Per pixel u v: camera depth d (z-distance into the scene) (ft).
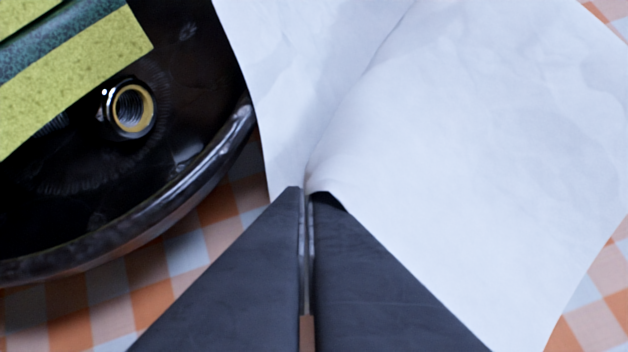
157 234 0.570
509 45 0.648
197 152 0.684
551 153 0.622
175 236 0.688
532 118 0.632
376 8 0.818
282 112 0.608
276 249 0.365
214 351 0.252
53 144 0.725
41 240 0.635
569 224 0.595
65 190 0.685
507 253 0.565
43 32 0.575
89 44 0.607
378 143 0.560
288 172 0.630
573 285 0.564
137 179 0.682
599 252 0.629
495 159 0.620
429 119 0.621
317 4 0.731
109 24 0.612
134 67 0.786
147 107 0.688
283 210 0.439
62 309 0.650
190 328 0.271
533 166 0.619
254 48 0.584
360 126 0.576
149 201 0.516
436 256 0.506
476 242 0.554
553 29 0.653
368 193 0.481
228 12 0.570
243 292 0.307
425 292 0.309
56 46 0.586
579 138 0.623
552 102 0.634
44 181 0.695
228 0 0.576
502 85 0.640
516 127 0.630
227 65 0.747
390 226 0.476
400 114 0.612
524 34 0.651
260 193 0.711
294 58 0.642
